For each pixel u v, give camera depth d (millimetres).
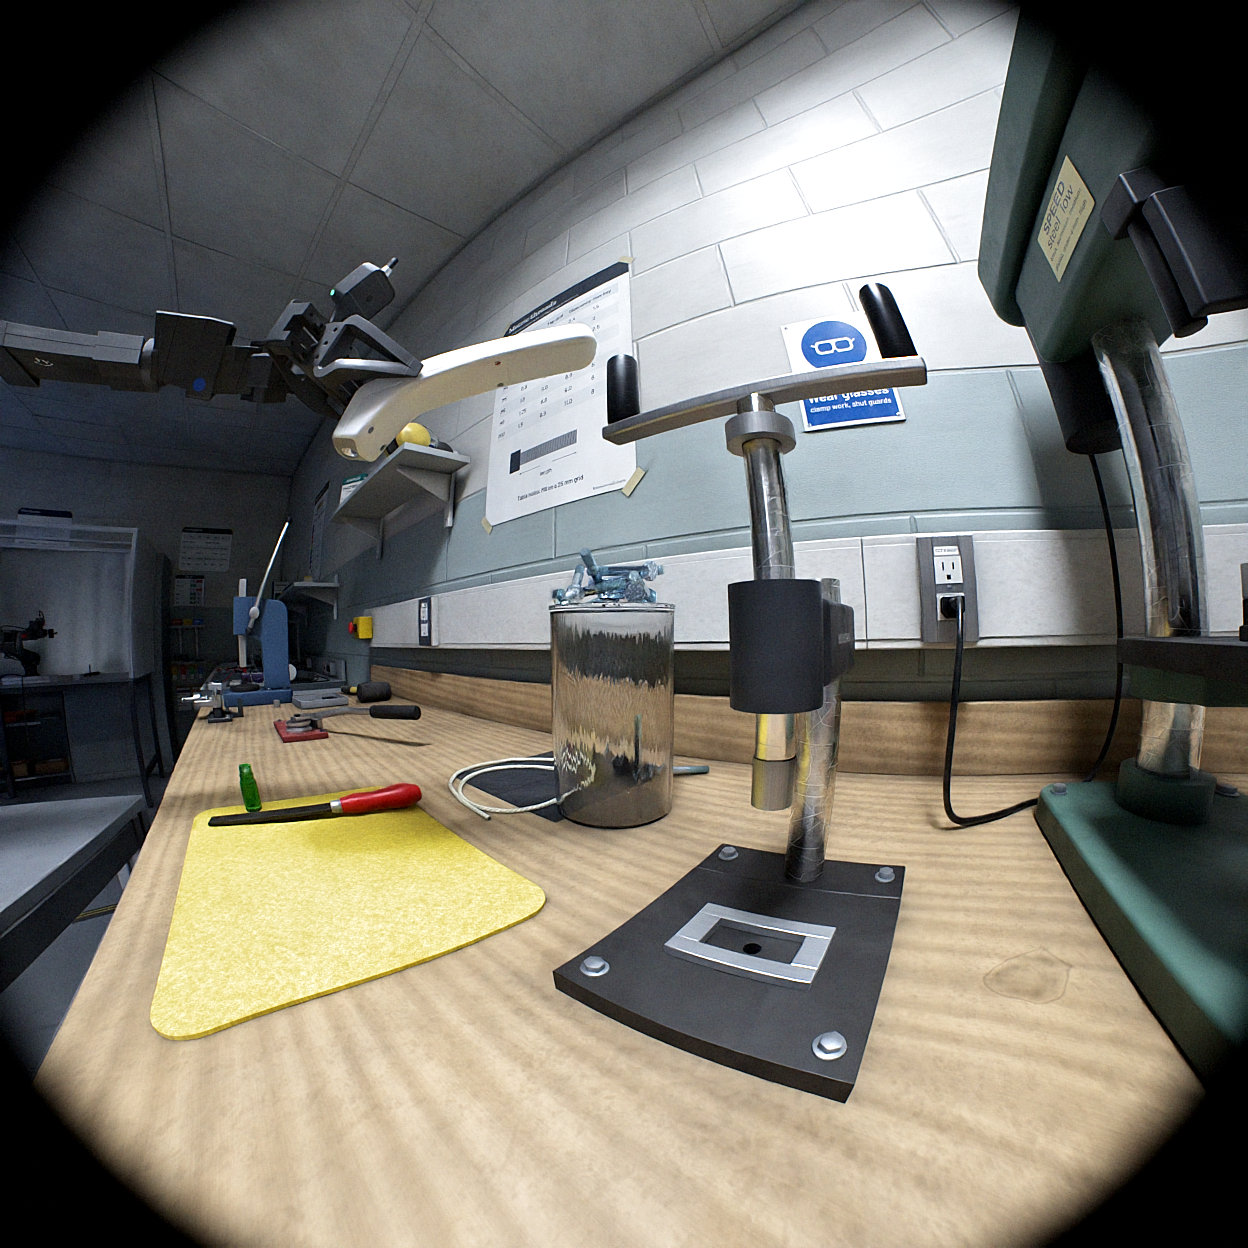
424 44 368
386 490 1063
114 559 1554
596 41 418
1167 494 124
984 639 352
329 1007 113
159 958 93
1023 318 218
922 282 360
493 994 154
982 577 350
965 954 128
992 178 133
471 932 204
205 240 662
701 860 311
